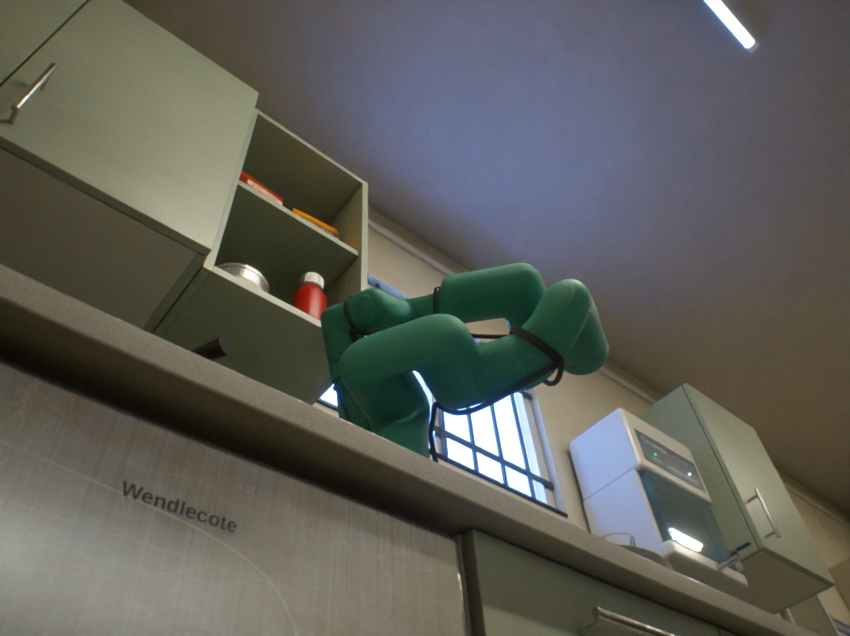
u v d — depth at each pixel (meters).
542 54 2.093
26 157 1.027
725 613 0.886
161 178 1.196
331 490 0.591
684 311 2.846
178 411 0.555
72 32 1.294
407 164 2.298
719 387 3.180
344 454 0.609
